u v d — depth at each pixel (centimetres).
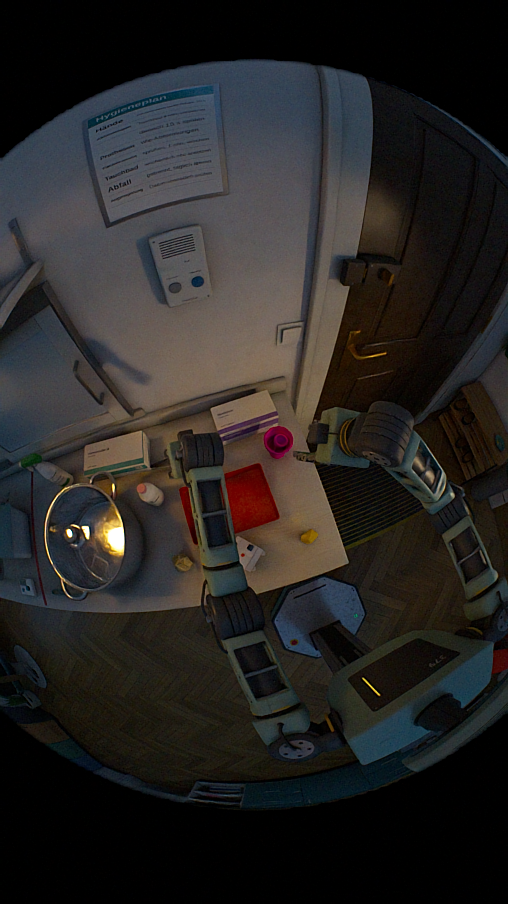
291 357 82.1
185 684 109.2
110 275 40.1
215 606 37.2
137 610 62.8
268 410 81.7
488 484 135.6
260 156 25.0
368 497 163.6
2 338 34.3
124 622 129.6
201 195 31.0
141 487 68.2
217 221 37.4
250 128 18.2
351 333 77.1
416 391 135.9
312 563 69.1
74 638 116.9
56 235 25.6
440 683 15.1
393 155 21.3
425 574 135.9
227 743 77.3
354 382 109.3
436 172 21.9
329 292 58.9
